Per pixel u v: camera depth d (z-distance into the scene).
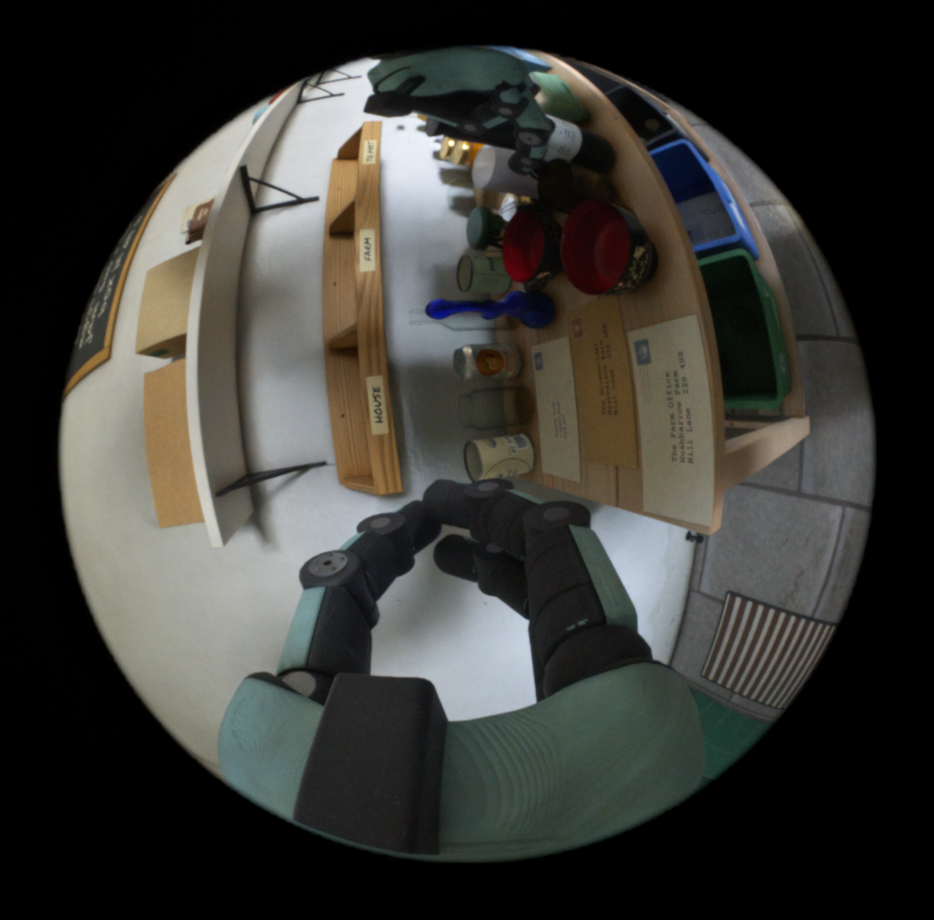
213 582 0.550
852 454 0.385
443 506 0.157
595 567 0.084
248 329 0.546
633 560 0.943
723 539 0.951
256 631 0.589
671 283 0.293
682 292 0.283
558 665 0.060
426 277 0.661
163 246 0.405
